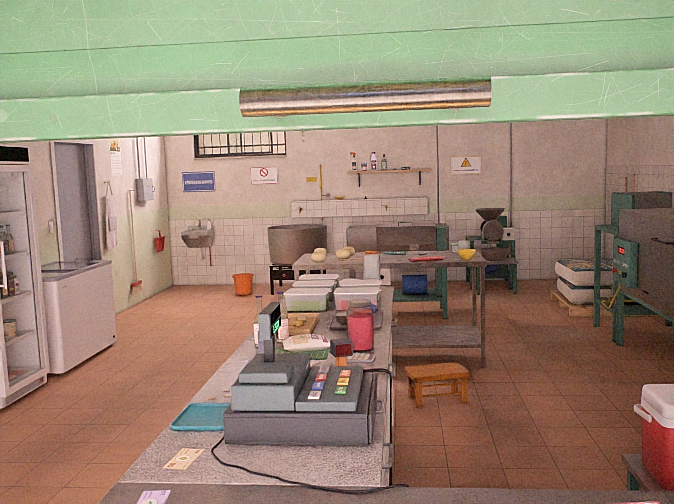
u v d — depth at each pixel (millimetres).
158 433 4369
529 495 1525
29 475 3812
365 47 549
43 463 3967
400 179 9692
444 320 7297
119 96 552
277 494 1571
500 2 532
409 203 9623
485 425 4316
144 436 4327
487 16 536
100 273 6384
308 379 2027
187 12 556
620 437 4058
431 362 5747
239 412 1848
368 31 549
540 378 5221
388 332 3085
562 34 533
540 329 6759
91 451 4118
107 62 571
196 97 546
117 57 571
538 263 9637
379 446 1823
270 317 1980
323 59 551
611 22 530
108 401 5028
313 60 551
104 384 5445
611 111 515
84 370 5862
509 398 4799
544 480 3541
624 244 5606
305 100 478
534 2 530
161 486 1631
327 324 3287
